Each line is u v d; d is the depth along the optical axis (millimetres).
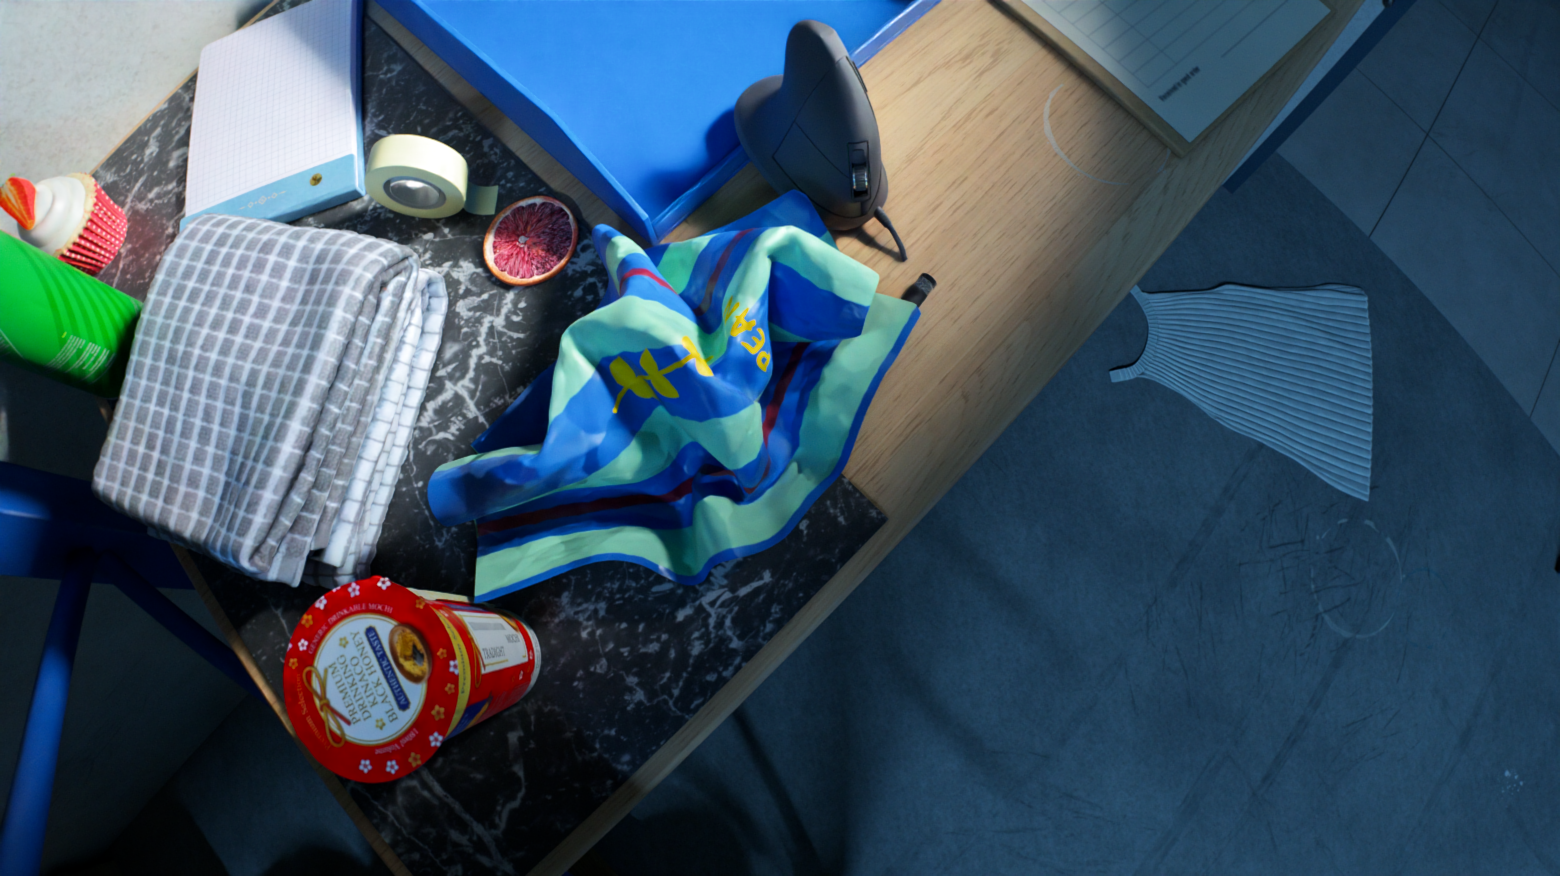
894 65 406
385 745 219
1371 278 1313
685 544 332
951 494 1242
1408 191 1363
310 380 288
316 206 388
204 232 319
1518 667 1101
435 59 422
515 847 309
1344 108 1419
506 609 336
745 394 304
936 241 377
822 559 337
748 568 337
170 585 603
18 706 703
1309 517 1203
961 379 358
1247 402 1253
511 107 378
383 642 227
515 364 366
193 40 429
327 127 397
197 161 398
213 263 313
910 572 1213
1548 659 1098
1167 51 397
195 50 436
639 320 283
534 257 378
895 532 341
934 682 1168
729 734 1160
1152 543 1207
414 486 352
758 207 385
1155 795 1103
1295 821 1073
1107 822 1097
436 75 418
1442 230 1337
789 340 345
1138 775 1113
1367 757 1090
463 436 358
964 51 407
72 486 483
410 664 225
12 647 643
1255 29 402
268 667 332
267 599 341
